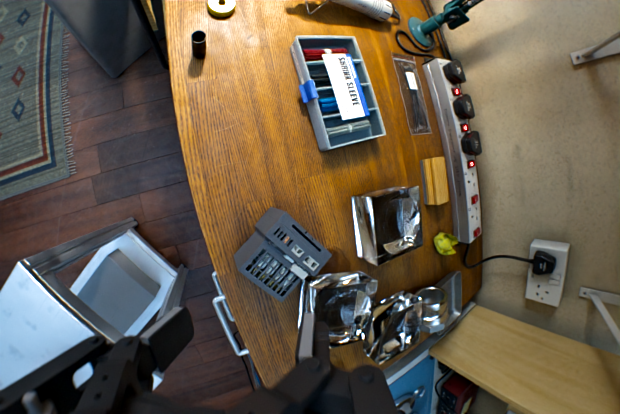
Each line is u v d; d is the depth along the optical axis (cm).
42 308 22.2
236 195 28.8
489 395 50.1
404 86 40.0
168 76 86.9
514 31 31.6
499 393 26.4
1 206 55.1
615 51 16.2
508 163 42.5
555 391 20.3
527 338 34.3
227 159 28.3
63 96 67.5
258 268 24.1
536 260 34.4
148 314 71.3
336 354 34.7
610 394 13.2
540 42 27.8
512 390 25.4
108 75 75.8
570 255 30.8
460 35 43.3
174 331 10.0
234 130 28.6
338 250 34.4
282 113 31.0
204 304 93.6
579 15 19.3
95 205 75.7
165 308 51.6
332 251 33.9
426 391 46.6
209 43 26.8
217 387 93.5
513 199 42.9
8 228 56.6
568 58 24.2
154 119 85.5
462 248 48.1
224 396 94.5
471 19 39.0
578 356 23.0
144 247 72.9
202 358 91.7
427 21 38.9
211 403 91.5
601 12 15.9
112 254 61.7
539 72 30.3
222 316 35.5
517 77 35.0
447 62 40.1
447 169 44.4
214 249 27.6
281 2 30.6
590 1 16.6
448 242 42.4
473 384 46.4
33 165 62.4
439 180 38.9
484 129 46.3
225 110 28.0
